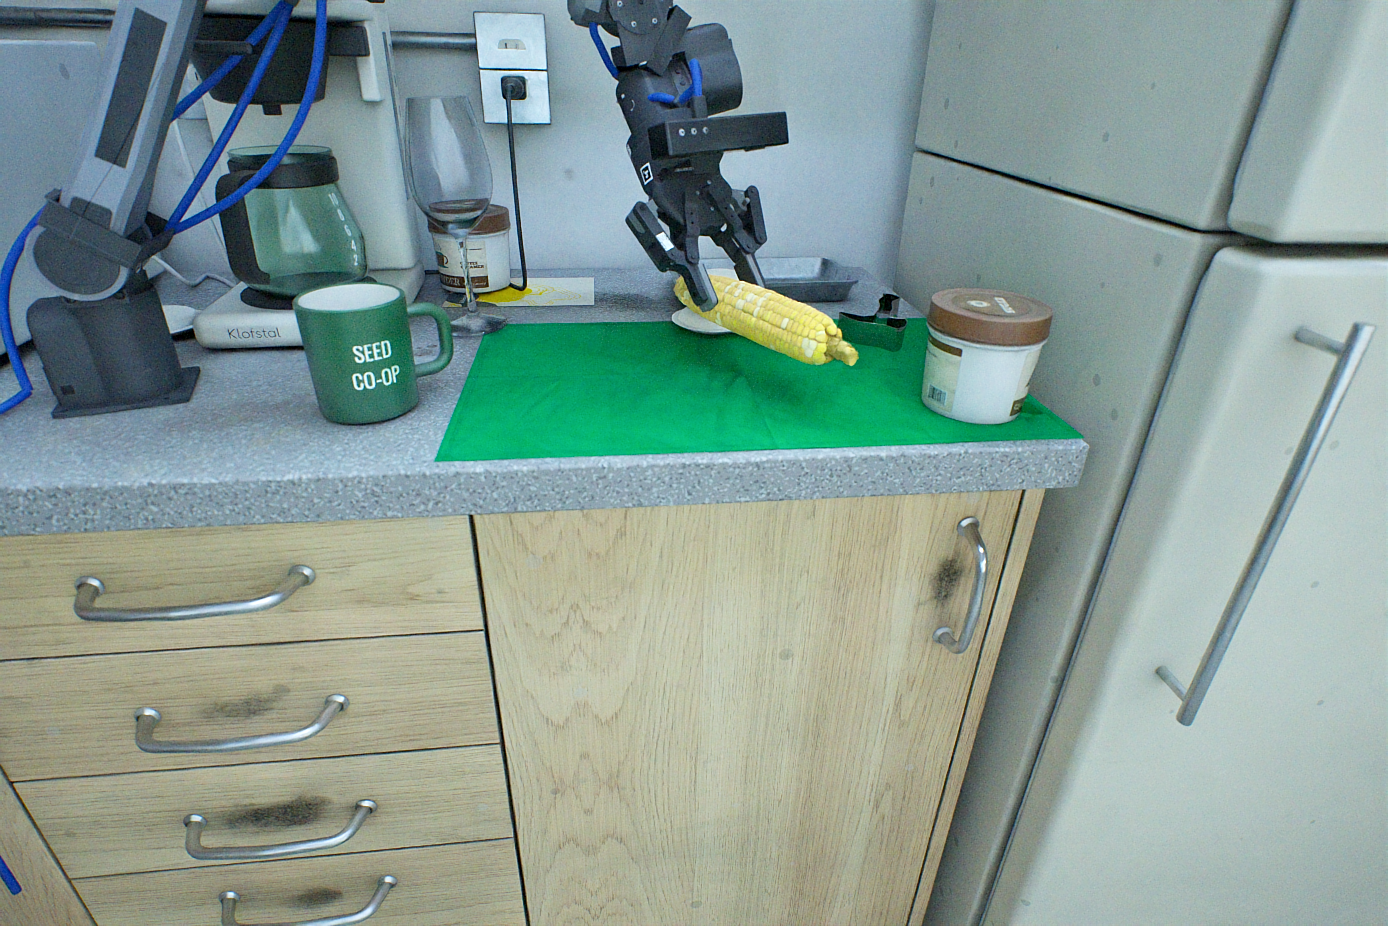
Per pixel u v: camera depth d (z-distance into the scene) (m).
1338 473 0.559
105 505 0.518
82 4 0.867
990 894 0.878
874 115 1.037
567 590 0.651
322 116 0.781
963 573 0.700
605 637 0.681
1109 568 0.631
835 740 0.787
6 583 0.580
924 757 0.818
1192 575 0.589
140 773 0.688
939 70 0.905
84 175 0.540
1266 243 0.533
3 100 0.689
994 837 0.840
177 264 1.012
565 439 0.585
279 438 0.576
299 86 0.673
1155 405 0.586
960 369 0.611
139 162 0.556
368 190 0.822
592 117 0.993
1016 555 0.698
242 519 0.536
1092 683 0.658
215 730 0.674
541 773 0.754
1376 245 0.545
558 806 0.780
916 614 0.717
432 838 0.778
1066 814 0.719
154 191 0.968
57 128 0.758
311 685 0.664
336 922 0.758
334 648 0.649
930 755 0.818
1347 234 0.468
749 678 0.728
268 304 0.730
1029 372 0.614
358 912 0.766
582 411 0.630
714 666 0.715
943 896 0.979
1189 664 0.638
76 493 0.511
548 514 0.613
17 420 0.591
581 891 0.852
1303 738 0.710
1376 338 0.506
